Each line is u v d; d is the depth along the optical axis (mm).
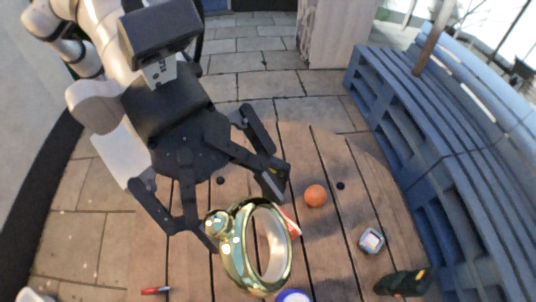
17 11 624
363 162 660
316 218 536
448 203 823
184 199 153
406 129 1136
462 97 1164
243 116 201
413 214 1085
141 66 102
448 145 936
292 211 546
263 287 147
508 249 538
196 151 170
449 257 773
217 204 546
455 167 820
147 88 135
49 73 975
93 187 1080
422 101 1142
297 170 630
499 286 641
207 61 2068
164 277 408
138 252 436
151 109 137
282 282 173
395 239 495
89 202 1011
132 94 135
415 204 1071
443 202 855
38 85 883
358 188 598
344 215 542
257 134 200
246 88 1776
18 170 719
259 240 492
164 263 430
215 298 393
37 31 219
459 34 3952
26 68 767
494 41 3375
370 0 1505
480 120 1032
